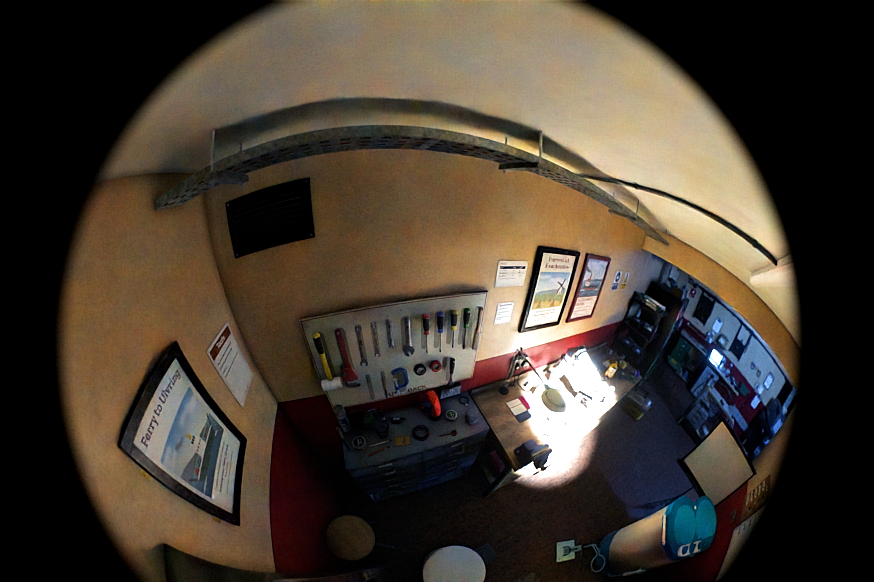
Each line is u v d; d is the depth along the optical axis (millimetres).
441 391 1380
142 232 139
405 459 1150
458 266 956
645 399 1988
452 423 1311
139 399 154
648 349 2062
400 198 703
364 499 1611
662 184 306
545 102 225
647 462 1559
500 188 781
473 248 925
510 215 874
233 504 372
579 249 1130
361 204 670
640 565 438
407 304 950
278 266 681
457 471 1814
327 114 322
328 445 1401
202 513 233
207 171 211
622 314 1922
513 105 283
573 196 887
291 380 990
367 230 737
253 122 213
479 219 848
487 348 1346
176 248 302
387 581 787
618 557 679
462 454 1387
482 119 407
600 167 503
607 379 1641
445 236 852
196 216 367
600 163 462
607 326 1893
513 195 815
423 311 999
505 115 351
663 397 2350
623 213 776
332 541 848
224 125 154
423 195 721
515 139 529
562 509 1439
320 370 986
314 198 594
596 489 1515
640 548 536
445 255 904
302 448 1203
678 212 423
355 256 780
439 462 1340
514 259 1028
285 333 844
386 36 77
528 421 1350
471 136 395
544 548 1164
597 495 1457
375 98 285
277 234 618
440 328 1027
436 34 77
